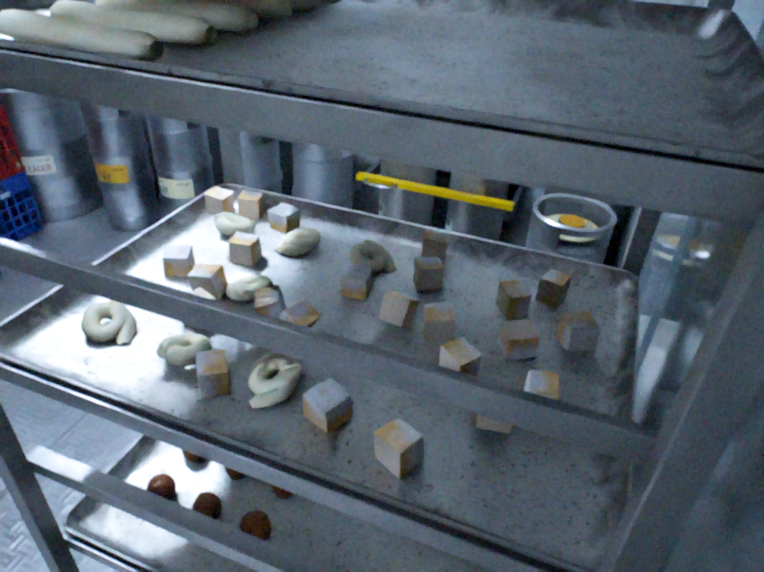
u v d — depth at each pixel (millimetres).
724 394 273
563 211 1792
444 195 1919
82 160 2596
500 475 525
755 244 241
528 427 361
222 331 427
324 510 852
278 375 590
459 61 471
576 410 376
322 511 850
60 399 579
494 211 1964
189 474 896
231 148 930
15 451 671
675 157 263
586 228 1613
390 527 475
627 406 572
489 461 538
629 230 1786
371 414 581
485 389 359
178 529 630
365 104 301
